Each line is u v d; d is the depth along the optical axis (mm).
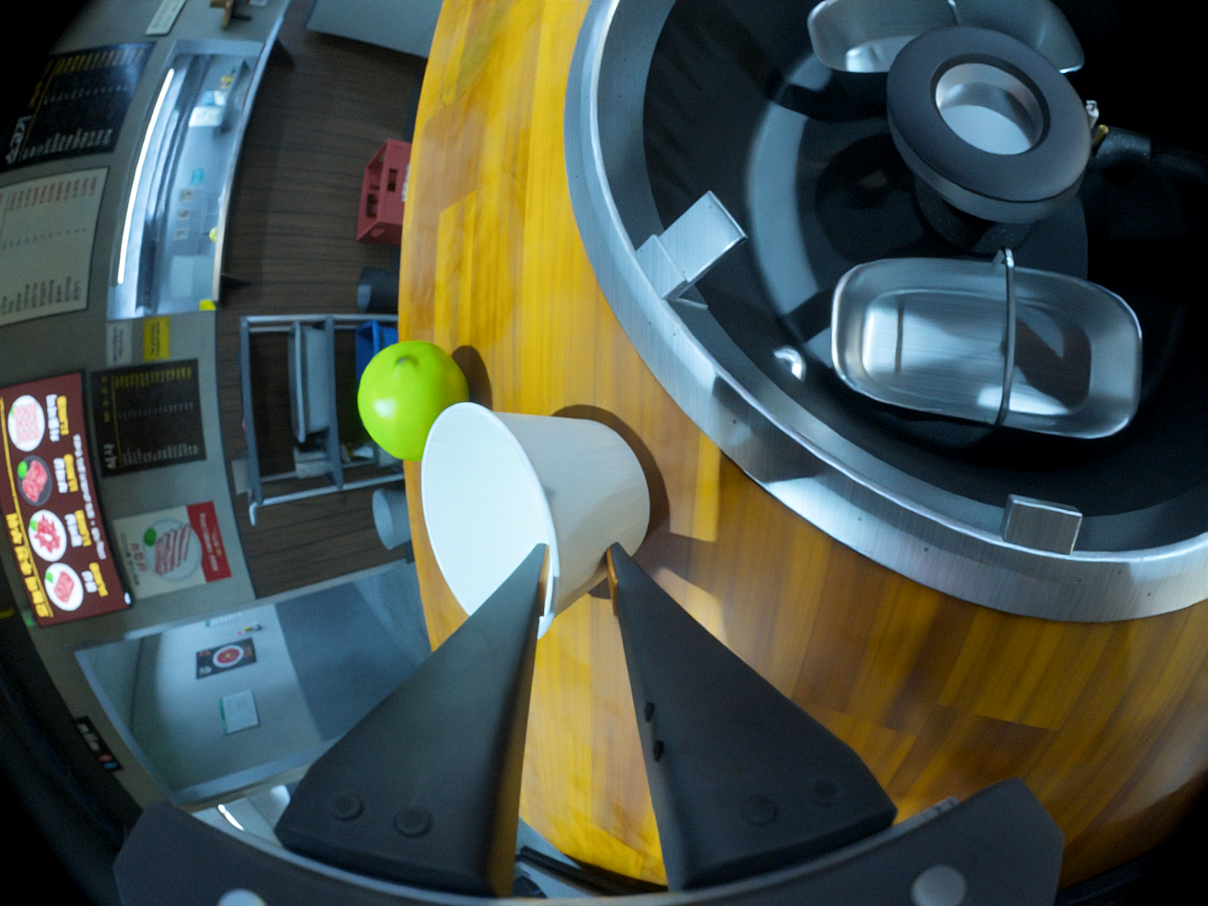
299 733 1932
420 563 349
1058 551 67
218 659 2311
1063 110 60
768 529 133
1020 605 75
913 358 218
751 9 160
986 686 83
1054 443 159
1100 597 56
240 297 1351
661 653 74
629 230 154
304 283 1580
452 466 174
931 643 97
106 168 600
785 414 130
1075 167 67
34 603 521
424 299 276
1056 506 69
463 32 217
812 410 164
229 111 2355
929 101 102
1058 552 67
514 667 70
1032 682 71
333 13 986
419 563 351
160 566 1160
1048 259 142
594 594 195
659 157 189
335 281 1699
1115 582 53
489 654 73
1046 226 137
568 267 176
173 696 1720
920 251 201
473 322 233
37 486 598
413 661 2897
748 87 217
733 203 259
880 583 108
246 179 1200
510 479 197
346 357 1828
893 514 101
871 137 200
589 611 200
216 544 1398
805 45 195
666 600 98
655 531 165
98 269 748
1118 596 52
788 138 239
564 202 172
